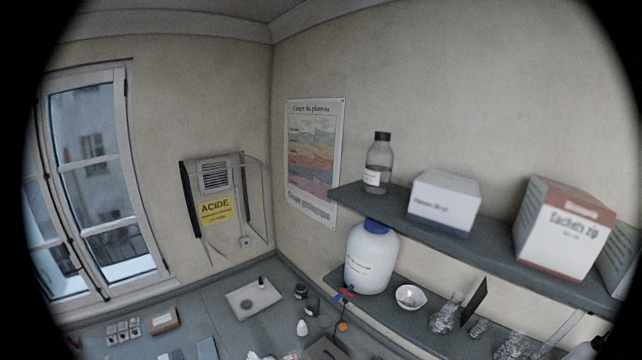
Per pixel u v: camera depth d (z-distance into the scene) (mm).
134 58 500
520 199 375
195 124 828
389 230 590
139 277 751
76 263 444
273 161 1187
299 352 758
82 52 299
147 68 563
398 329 470
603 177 200
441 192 359
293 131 972
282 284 1182
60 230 373
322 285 1104
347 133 739
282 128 1045
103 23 308
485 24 324
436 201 370
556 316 285
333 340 839
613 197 180
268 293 1091
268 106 1095
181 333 695
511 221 398
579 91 210
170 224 846
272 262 1369
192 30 631
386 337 806
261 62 965
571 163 263
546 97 278
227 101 911
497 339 374
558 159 287
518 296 385
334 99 742
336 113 752
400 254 679
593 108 193
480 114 411
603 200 203
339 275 682
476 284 486
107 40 368
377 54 571
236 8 620
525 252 252
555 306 293
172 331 684
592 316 191
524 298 371
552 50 228
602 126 184
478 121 419
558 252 205
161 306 799
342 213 850
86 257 495
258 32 856
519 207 379
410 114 551
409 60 505
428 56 462
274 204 1298
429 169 492
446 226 366
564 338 248
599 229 145
